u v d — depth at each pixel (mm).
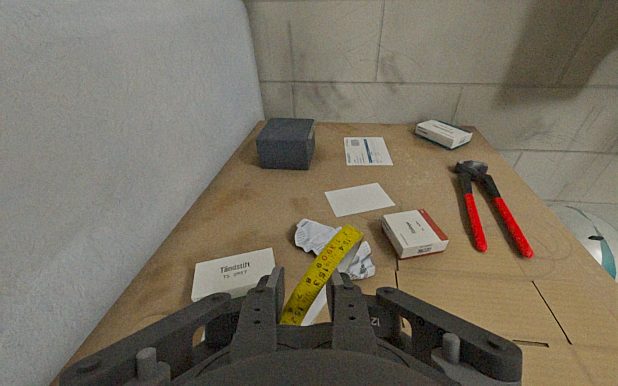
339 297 102
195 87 465
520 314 300
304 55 721
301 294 139
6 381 221
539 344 277
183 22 424
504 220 417
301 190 506
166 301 323
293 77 761
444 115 784
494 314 300
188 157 456
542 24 624
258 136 532
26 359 234
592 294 322
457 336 83
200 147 491
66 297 266
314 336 85
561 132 779
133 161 339
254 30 696
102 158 296
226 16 564
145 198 363
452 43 667
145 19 350
